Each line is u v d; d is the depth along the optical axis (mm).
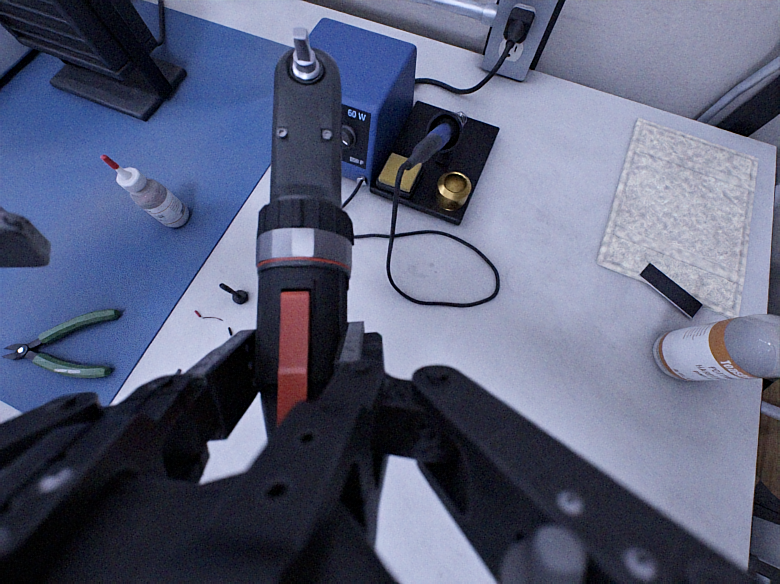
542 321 361
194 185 415
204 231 394
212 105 458
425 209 390
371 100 332
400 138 422
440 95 467
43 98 463
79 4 333
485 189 416
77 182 417
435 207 389
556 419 329
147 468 55
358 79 342
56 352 347
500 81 476
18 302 365
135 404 66
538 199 411
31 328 356
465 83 474
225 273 379
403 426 69
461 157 412
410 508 304
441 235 395
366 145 361
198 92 466
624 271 376
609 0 415
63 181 417
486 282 376
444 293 371
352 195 396
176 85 467
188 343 353
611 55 467
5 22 394
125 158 429
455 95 467
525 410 331
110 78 459
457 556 292
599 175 423
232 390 92
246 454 318
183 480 69
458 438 53
